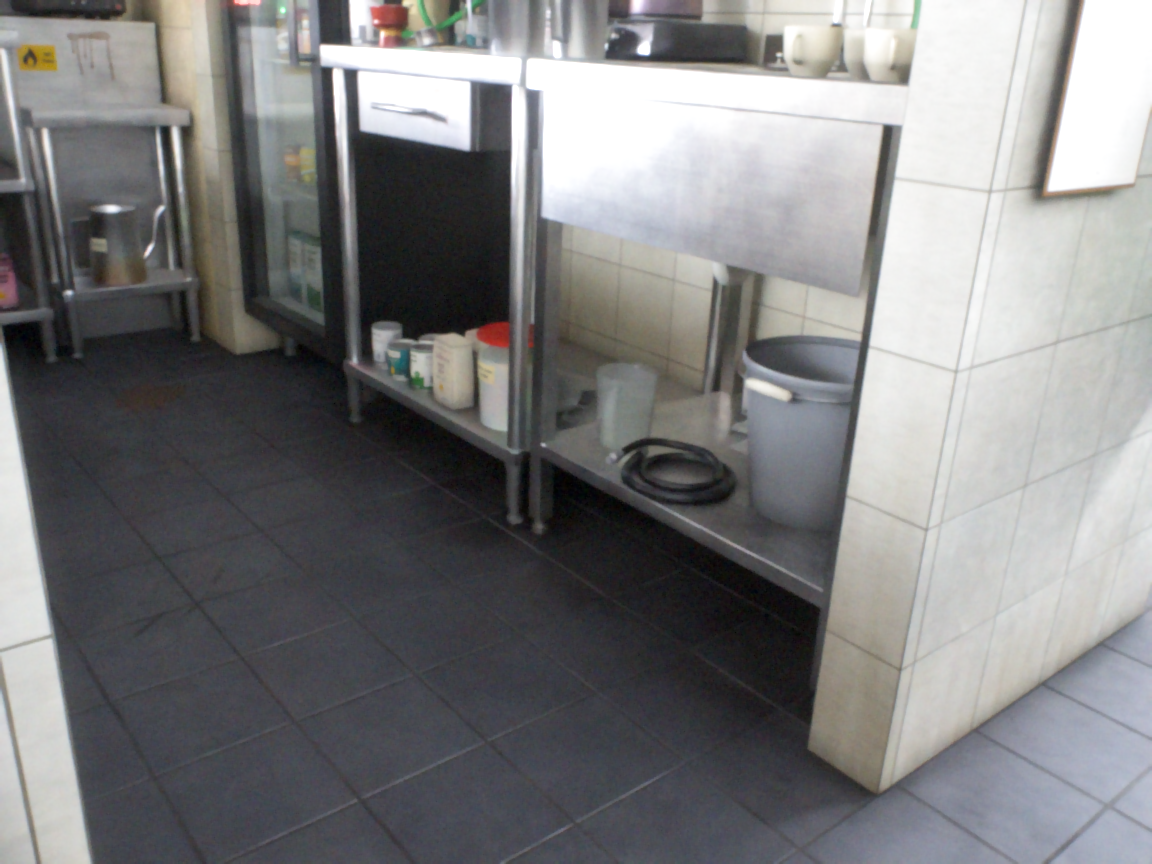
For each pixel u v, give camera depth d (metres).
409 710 1.490
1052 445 1.365
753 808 1.327
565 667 1.610
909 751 1.380
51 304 3.032
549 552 1.969
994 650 1.458
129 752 1.380
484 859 1.226
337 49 2.211
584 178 1.676
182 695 1.501
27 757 0.593
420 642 1.658
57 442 2.377
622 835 1.273
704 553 1.989
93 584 1.786
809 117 1.304
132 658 1.583
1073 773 1.419
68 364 2.917
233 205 2.922
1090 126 1.128
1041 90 1.068
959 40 1.060
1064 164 1.118
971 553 1.310
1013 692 1.557
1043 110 1.083
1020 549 1.405
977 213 1.083
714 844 1.265
